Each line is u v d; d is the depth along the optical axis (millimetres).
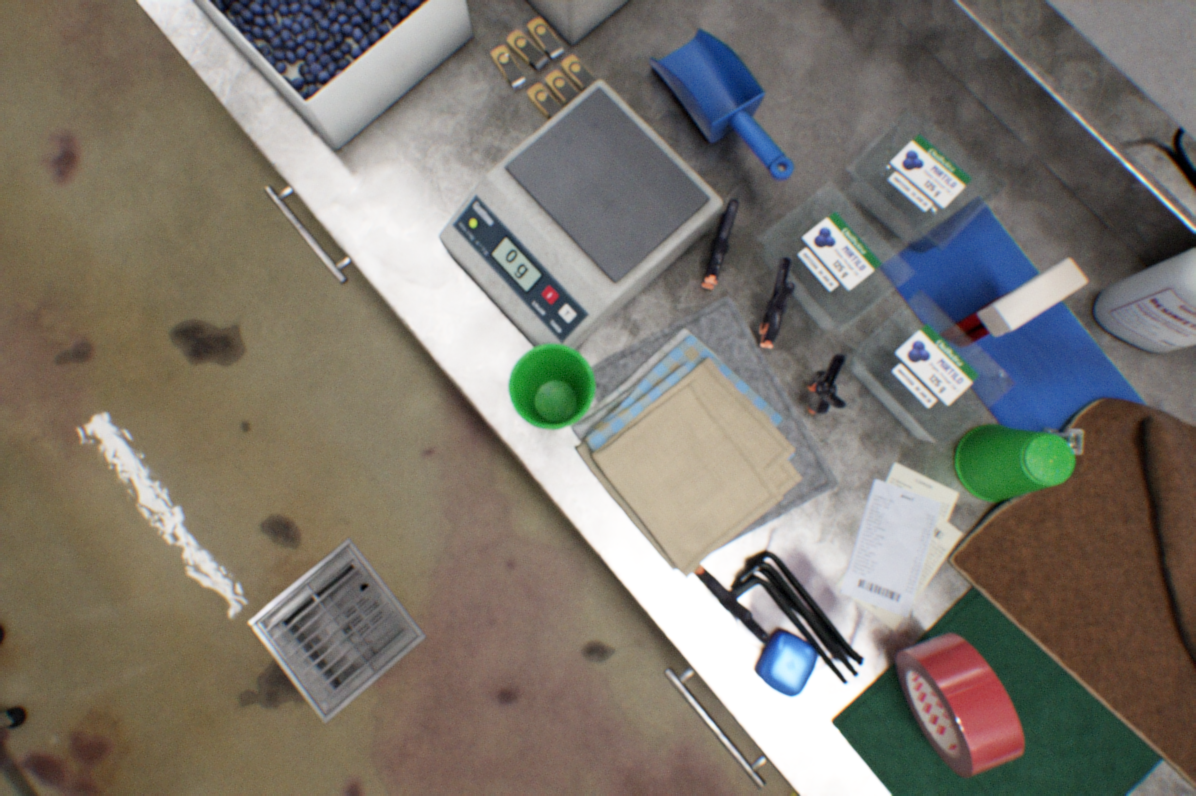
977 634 784
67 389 1707
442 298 848
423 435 1687
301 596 1657
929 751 766
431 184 870
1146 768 763
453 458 1678
